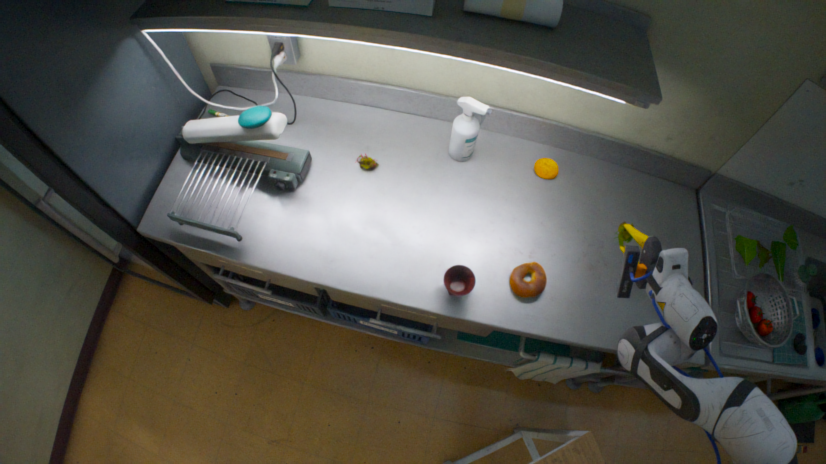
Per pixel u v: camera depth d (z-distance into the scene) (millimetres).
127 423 1614
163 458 1558
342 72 1179
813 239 1099
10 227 1152
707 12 657
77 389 1630
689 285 675
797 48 607
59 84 684
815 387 1153
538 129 1172
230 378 1748
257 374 1763
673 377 577
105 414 1621
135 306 1877
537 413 1700
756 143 905
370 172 1164
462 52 722
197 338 1823
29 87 602
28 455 1250
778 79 703
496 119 1186
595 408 1700
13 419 1183
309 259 1050
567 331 973
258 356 1799
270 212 1107
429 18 729
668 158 1095
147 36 861
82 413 1608
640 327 709
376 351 1825
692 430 1618
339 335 1853
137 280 1939
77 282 1600
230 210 1109
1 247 1117
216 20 756
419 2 704
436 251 1064
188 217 1098
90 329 1722
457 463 1495
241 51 1170
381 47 1056
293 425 1670
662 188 1164
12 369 1198
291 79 1233
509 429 1672
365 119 1249
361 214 1107
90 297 1707
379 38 737
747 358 927
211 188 1140
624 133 1088
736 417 444
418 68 1097
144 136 1046
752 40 657
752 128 872
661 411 1674
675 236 1091
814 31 548
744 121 866
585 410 1698
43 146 696
